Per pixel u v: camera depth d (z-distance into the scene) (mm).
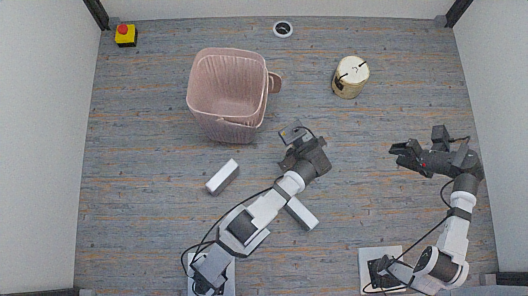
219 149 1278
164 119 1308
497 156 1187
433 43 1423
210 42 1405
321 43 1410
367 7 1397
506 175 1137
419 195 1238
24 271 872
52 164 1049
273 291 1141
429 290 783
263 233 808
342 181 1250
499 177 1176
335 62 1386
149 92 1339
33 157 947
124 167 1254
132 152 1270
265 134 1296
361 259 1157
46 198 1007
